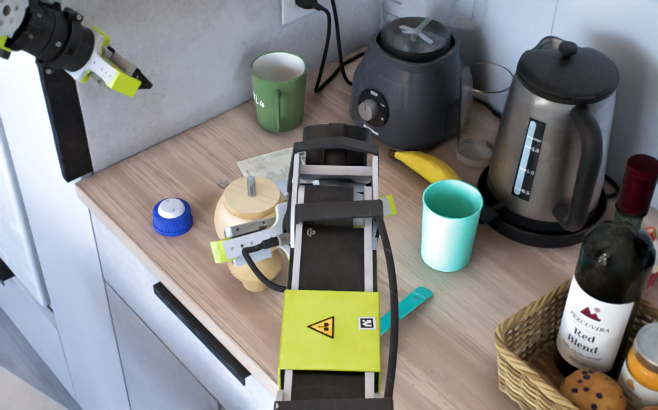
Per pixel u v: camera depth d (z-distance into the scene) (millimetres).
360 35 1614
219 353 1178
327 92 1532
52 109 1272
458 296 1206
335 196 776
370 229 758
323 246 745
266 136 1446
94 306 1619
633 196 928
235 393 1261
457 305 1195
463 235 1191
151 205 1328
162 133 1428
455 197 1237
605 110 1167
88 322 1697
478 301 1200
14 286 2055
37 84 1340
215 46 1407
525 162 1214
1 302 2248
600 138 1109
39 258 1772
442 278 1229
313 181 860
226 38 1413
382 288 1215
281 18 1467
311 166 823
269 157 1406
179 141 1435
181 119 1439
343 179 887
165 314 1344
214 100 1464
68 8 1105
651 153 1298
